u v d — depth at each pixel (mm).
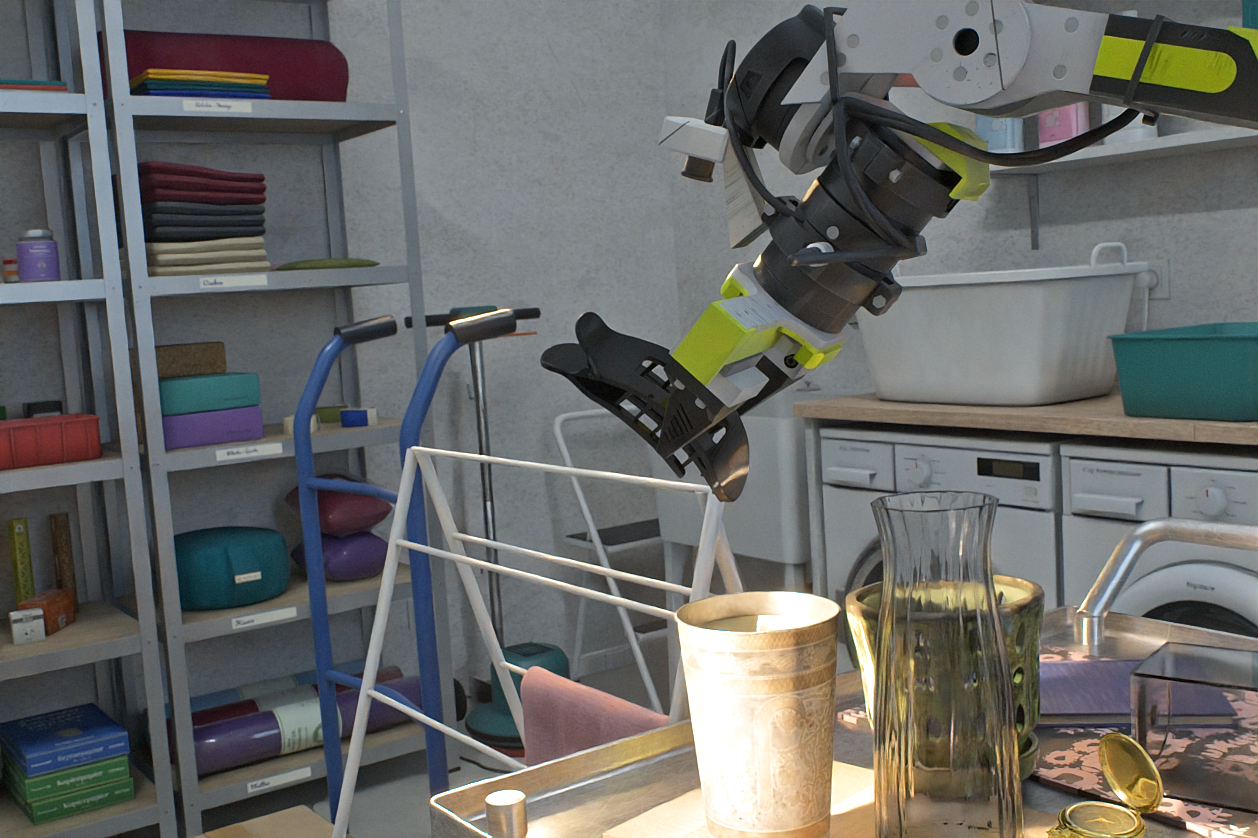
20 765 2852
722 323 596
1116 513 2306
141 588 2844
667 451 689
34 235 2786
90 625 2960
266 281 2974
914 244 630
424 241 3706
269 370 3464
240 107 2921
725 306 604
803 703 696
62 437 2790
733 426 716
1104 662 1048
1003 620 798
